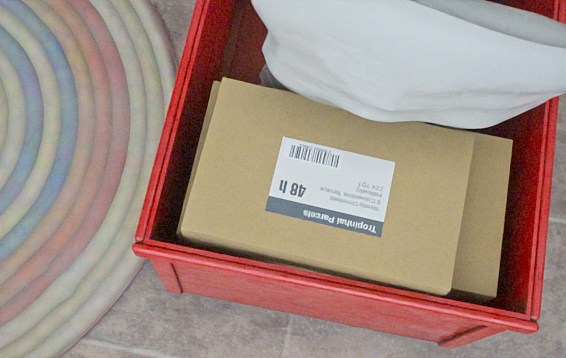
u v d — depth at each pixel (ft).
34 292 2.896
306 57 1.734
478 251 2.297
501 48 1.503
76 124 3.110
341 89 1.845
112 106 3.142
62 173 3.044
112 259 2.949
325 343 2.911
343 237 2.135
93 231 2.979
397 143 2.230
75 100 3.141
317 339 2.914
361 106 1.975
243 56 3.182
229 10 3.033
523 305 2.194
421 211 2.170
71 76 3.173
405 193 2.184
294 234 2.131
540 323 2.976
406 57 1.525
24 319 2.863
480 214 2.332
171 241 2.691
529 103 1.845
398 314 2.465
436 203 2.180
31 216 2.984
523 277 2.242
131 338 2.880
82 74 3.178
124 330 2.888
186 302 2.932
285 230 2.133
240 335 2.904
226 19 2.992
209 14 2.474
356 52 1.551
